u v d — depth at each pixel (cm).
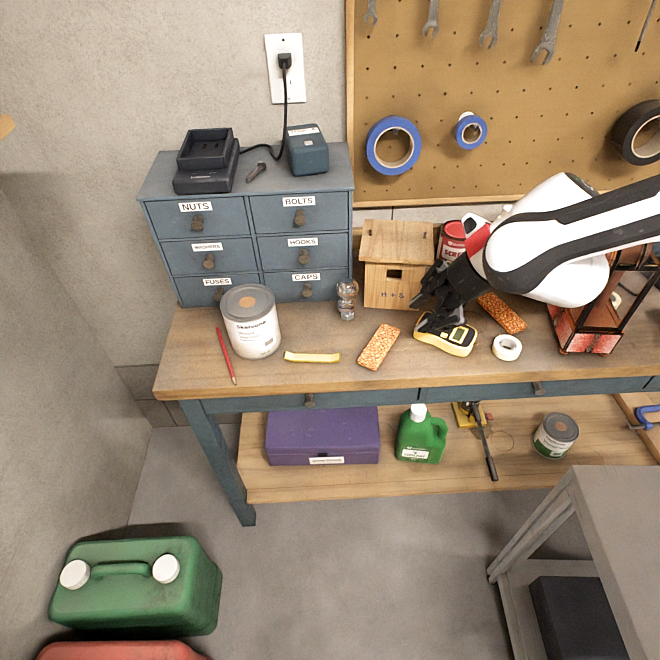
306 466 144.7
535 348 91.9
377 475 142.0
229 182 79.7
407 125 87.4
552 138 95.7
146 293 126.6
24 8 77.3
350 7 76.7
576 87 88.6
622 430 150.3
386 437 151.1
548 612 111.7
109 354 145.6
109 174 99.8
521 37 81.4
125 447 155.0
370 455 139.9
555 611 111.3
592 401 158.4
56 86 86.3
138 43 81.5
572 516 151.0
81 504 126.8
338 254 93.3
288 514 154.1
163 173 87.3
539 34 81.2
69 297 125.9
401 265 91.3
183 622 116.0
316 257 93.6
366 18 74.8
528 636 116.3
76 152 95.9
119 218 108.3
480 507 153.9
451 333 91.4
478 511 153.0
